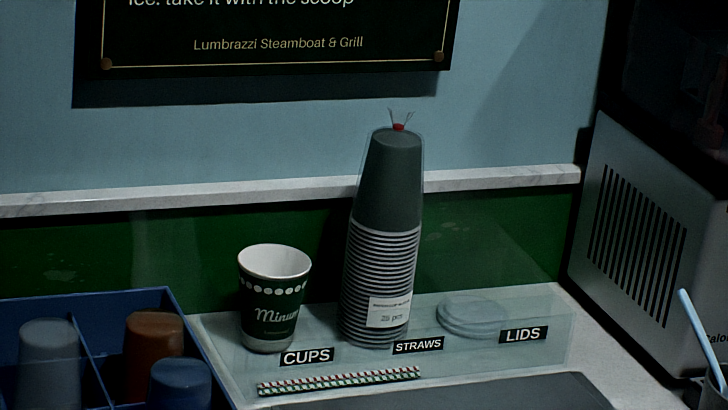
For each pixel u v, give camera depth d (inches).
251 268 71.48
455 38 73.57
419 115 74.65
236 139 71.39
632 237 74.23
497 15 73.92
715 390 62.27
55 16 65.55
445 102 74.90
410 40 71.56
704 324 70.81
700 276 69.54
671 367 71.82
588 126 78.83
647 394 71.88
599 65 77.46
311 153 73.25
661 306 72.26
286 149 72.63
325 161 73.73
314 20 69.23
